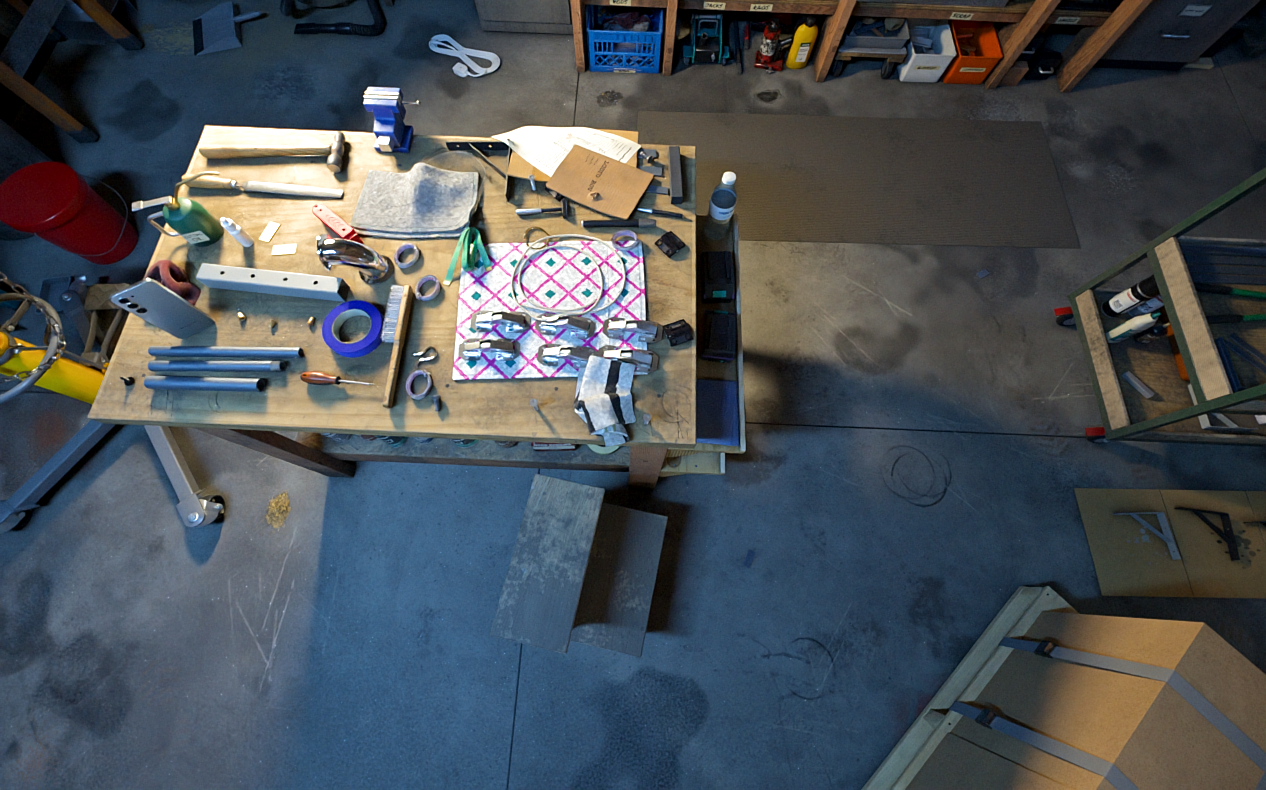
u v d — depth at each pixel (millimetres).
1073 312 1880
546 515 1267
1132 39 2337
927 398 1914
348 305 1085
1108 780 1025
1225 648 1110
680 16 2563
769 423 1881
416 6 2563
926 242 2138
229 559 1698
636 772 1517
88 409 1860
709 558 1718
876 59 2482
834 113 2366
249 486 1777
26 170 1850
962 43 2471
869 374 1943
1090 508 1784
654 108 2363
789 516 1766
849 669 1614
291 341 1083
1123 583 1704
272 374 1058
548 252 1158
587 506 1275
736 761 1529
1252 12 2533
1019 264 2111
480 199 1209
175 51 2443
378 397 1045
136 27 2491
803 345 1979
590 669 1605
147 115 2312
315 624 1637
